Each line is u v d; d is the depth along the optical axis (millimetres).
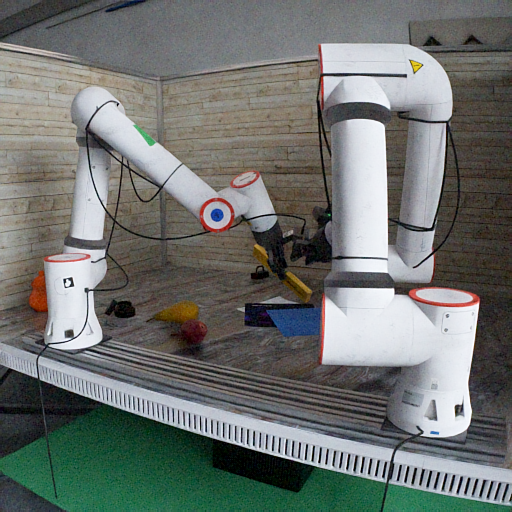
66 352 1105
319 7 2301
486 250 1530
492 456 604
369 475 691
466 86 1471
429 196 794
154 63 2986
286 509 1309
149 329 1371
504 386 846
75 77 1792
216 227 1074
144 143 1061
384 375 973
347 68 691
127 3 2977
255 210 1183
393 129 1663
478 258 1551
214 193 1087
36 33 3608
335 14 2259
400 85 676
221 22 2657
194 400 918
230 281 1961
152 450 1686
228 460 1521
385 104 692
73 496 1406
